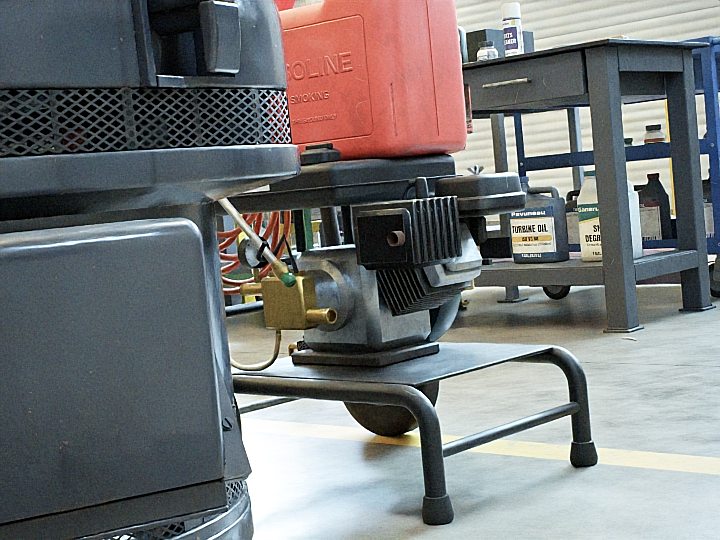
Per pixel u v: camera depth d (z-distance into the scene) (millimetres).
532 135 9610
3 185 1124
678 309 4054
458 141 2124
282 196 2011
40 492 999
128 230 1038
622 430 2328
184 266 1053
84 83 1193
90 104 1199
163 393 1046
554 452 2200
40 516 1014
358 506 1955
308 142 2093
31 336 994
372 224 1882
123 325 1029
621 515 1767
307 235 4471
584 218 3886
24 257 991
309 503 2003
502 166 4830
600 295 4786
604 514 1780
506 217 4842
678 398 2587
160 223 1055
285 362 2216
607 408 2552
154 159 1247
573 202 4675
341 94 2038
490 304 4840
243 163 1340
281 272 1911
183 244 1052
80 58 1190
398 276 2035
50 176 1158
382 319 2069
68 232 1019
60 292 1004
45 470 1001
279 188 2014
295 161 1435
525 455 2198
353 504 1970
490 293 5294
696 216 3996
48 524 1014
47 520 1014
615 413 2493
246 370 2136
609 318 3701
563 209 4036
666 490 1877
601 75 3629
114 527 1040
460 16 9968
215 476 1068
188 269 1054
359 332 2078
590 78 3654
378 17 1985
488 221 9960
